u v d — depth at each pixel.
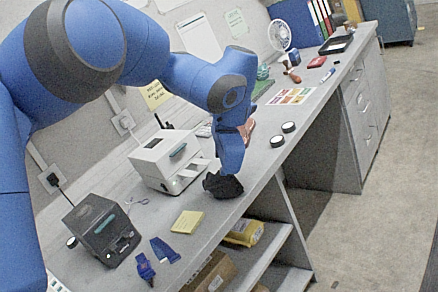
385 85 1.901
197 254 0.680
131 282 0.674
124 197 1.090
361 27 1.722
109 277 0.719
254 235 1.046
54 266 0.860
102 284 0.703
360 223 1.430
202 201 0.863
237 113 0.684
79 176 1.022
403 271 1.076
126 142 1.164
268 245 1.043
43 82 0.206
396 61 2.846
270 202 1.086
